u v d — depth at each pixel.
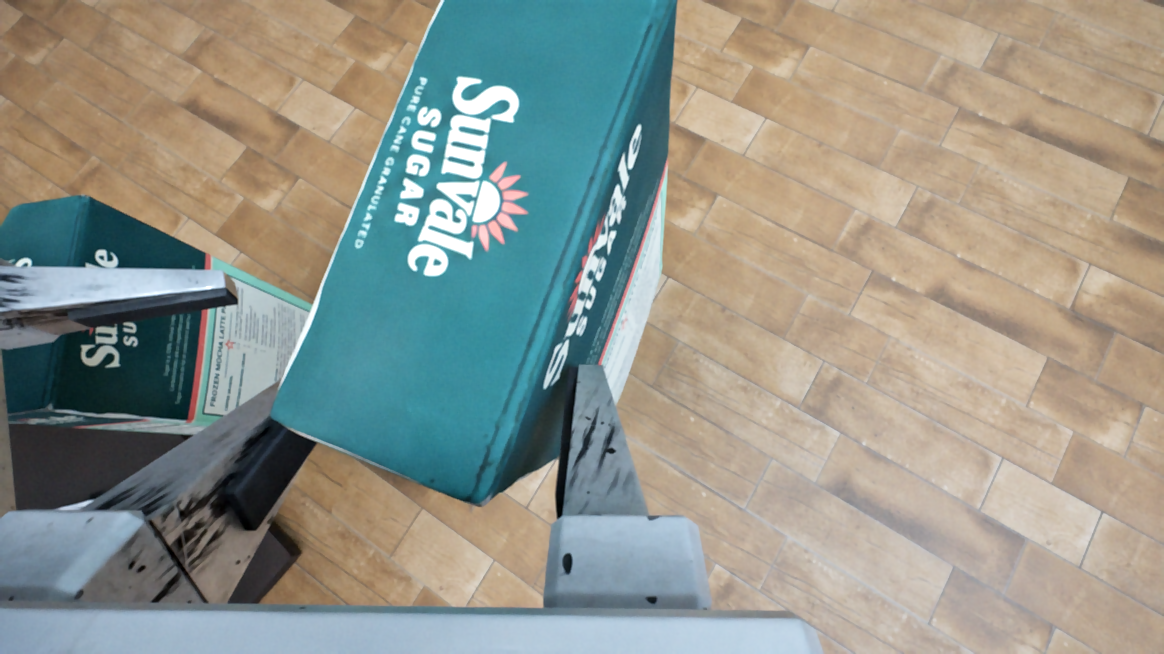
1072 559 0.300
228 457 0.075
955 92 0.380
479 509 0.335
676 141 0.390
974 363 0.332
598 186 0.079
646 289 0.184
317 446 0.355
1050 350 0.330
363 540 0.337
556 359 0.089
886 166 0.370
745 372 0.343
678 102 0.398
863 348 0.340
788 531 0.316
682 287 0.361
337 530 0.340
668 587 0.050
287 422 0.079
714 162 0.383
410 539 0.334
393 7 0.445
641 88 0.081
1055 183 0.357
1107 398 0.320
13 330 0.119
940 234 0.355
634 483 0.067
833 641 0.300
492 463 0.074
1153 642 0.287
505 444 0.075
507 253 0.078
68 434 0.353
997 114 0.373
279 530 0.334
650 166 0.117
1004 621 0.295
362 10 0.448
